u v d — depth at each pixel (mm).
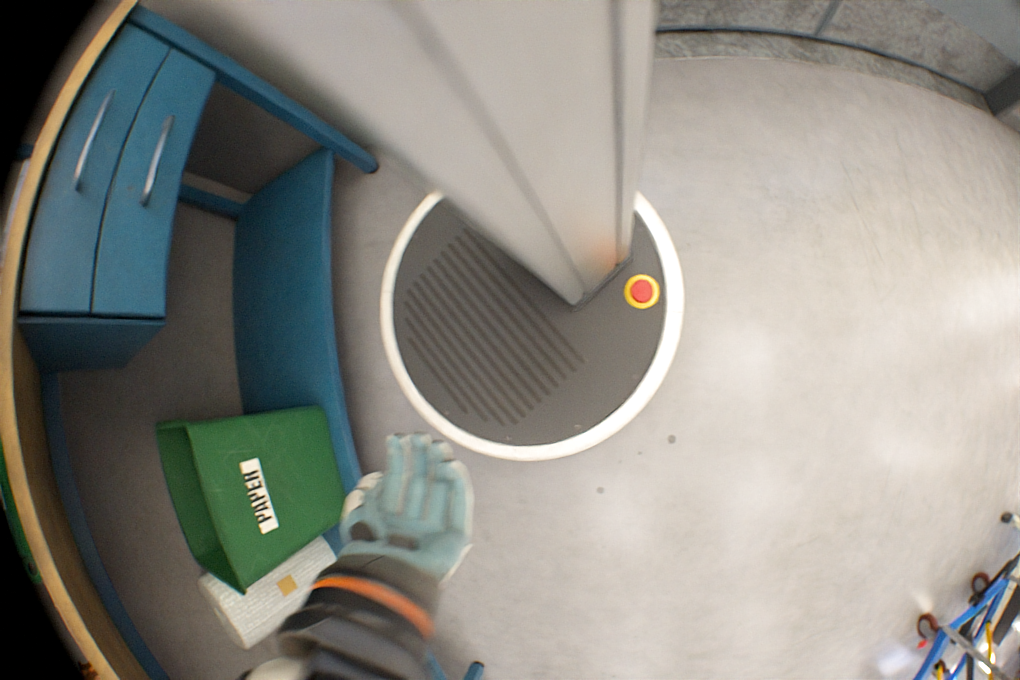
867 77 602
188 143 249
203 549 382
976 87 428
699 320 721
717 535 718
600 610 763
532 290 508
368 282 843
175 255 527
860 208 644
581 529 767
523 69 78
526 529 787
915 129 581
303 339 677
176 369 530
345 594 92
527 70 79
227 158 589
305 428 592
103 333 166
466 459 806
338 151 683
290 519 480
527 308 510
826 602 660
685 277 724
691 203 717
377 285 838
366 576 104
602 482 758
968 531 549
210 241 659
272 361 700
